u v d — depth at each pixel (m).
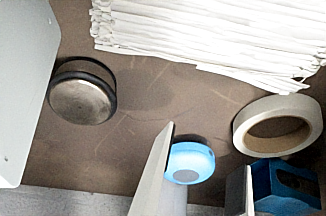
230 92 0.389
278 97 0.376
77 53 0.371
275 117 0.416
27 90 0.284
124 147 0.533
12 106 0.263
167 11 0.254
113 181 0.650
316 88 0.364
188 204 0.707
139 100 0.426
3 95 0.251
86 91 0.373
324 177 0.523
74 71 0.359
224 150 0.498
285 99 0.372
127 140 0.513
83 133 0.514
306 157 0.482
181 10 0.250
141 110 0.443
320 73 0.346
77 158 0.589
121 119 0.468
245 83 0.374
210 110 0.423
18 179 0.273
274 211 0.522
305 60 0.260
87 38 0.351
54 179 0.684
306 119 0.377
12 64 0.262
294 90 0.295
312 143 0.451
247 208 0.153
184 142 0.463
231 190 0.169
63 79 0.368
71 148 0.561
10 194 0.746
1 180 0.257
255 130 0.445
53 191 0.739
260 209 0.518
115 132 0.499
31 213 0.719
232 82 0.375
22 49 0.275
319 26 0.233
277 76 0.283
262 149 0.449
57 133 0.525
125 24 0.275
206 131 0.463
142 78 0.391
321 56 0.252
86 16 0.327
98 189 0.695
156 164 0.142
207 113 0.429
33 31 0.292
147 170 0.151
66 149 0.566
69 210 0.721
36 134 0.538
